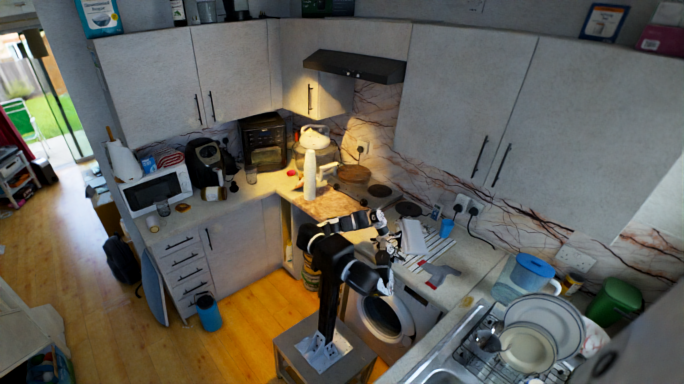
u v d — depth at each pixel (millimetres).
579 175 905
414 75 1242
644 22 793
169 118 1693
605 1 847
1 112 3714
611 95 754
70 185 4263
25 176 3961
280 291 2574
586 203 918
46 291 2636
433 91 1206
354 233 1700
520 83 937
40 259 2990
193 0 1684
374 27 1286
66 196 4010
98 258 2972
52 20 1349
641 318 416
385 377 1060
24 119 5058
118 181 1737
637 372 321
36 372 1756
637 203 801
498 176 1136
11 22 3311
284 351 1631
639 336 382
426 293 1353
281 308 2436
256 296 2540
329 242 1139
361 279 1041
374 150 2022
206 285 2243
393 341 1777
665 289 1015
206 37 1570
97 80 1619
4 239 3293
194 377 2002
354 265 1076
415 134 1369
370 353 1600
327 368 1536
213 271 2212
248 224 2179
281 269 2775
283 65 1913
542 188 1018
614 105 758
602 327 1140
